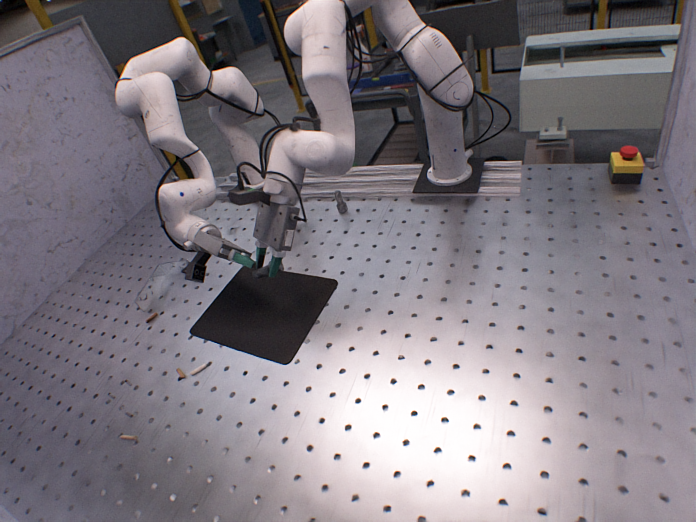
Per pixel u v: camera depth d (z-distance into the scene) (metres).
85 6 2.285
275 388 0.731
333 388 0.699
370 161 2.776
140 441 0.712
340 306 0.848
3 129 1.064
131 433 0.731
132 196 1.505
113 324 1.015
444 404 0.621
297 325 0.833
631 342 0.606
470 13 1.566
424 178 1.100
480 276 0.806
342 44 0.684
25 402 0.873
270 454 0.632
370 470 0.572
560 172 1.001
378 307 0.817
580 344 0.631
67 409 0.822
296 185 0.743
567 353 0.626
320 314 0.846
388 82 2.019
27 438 0.784
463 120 2.926
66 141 1.248
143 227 1.415
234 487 0.612
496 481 0.514
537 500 0.482
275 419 0.680
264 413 0.695
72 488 0.665
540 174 1.017
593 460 0.497
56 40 1.174
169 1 2.843
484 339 0.692
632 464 0.478
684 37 0.709
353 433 0.624
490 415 0.587
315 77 0.681
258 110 1.174
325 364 0.743
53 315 1.133
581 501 0.465
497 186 0.992
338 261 0.965
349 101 0.742
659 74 1.453
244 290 0.970
